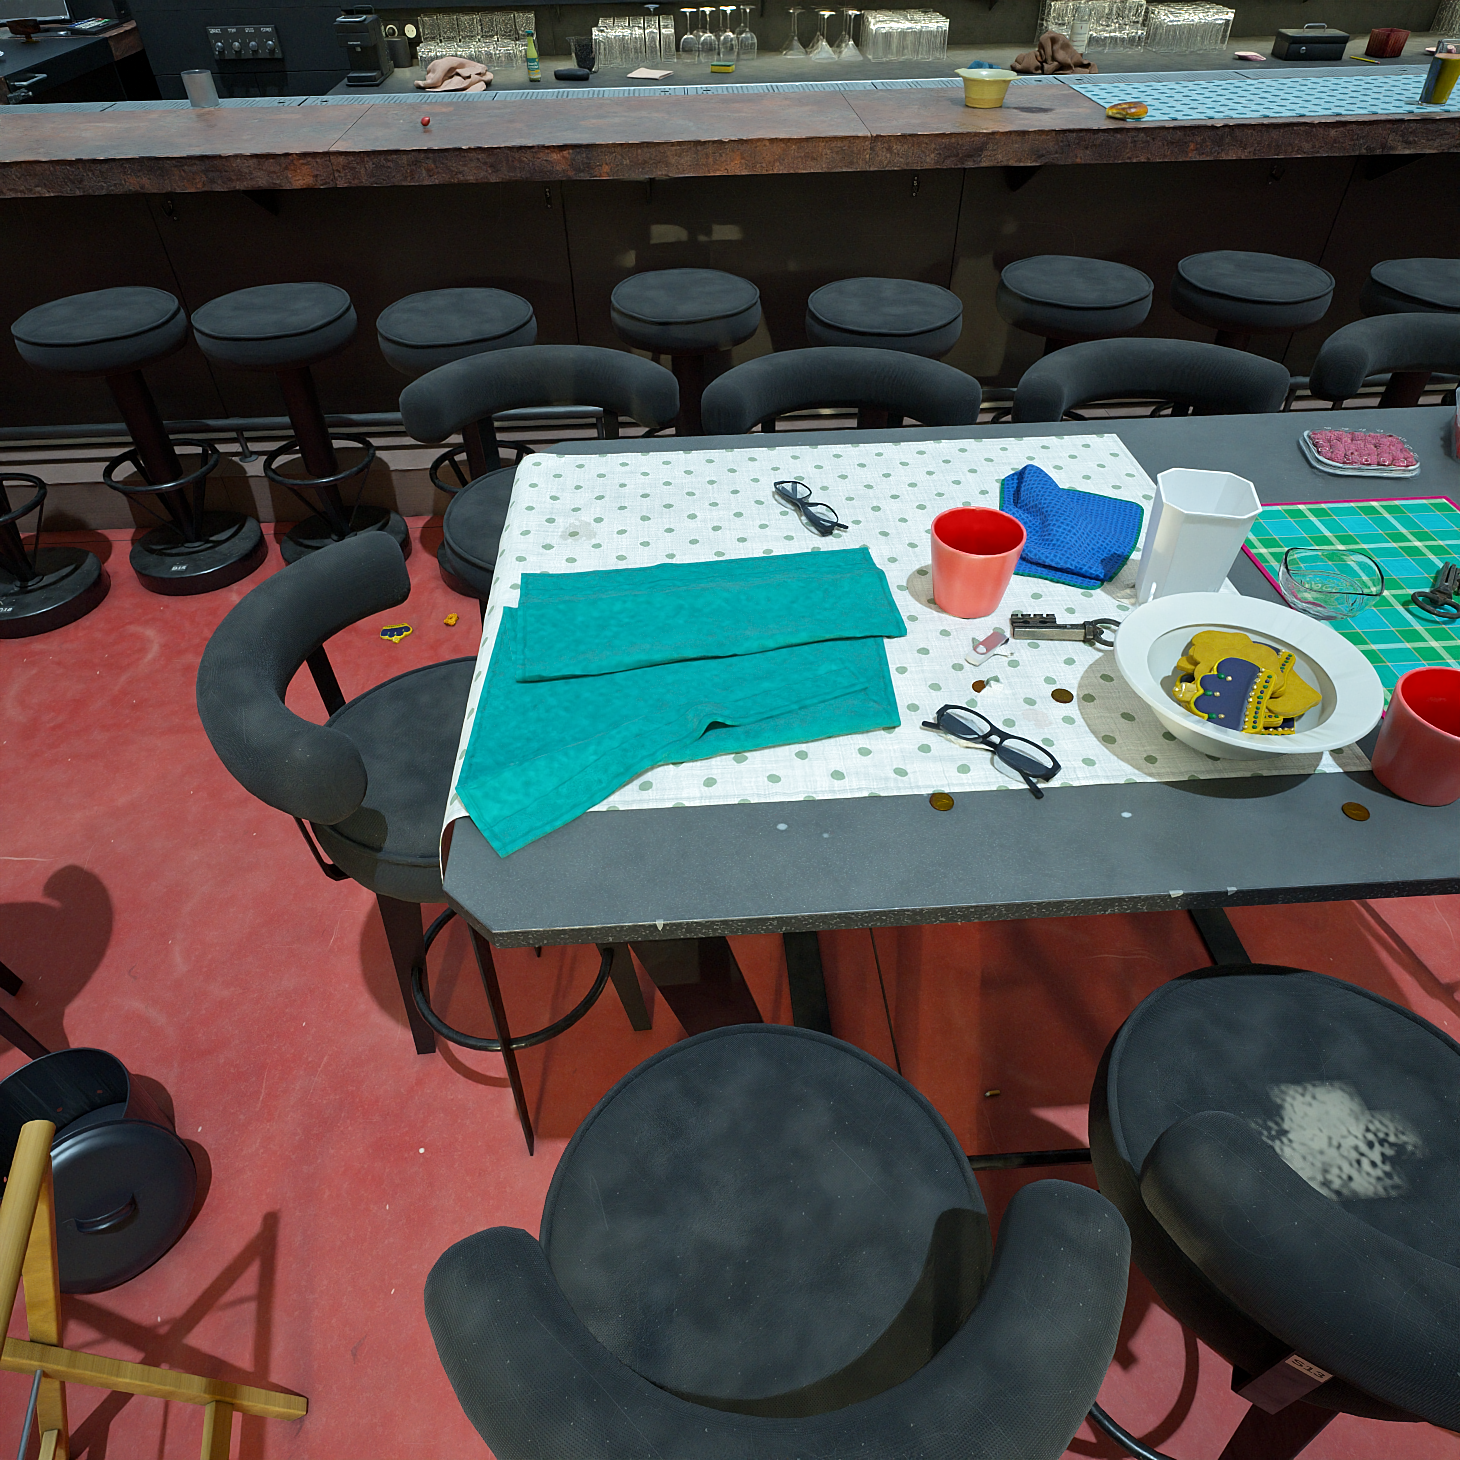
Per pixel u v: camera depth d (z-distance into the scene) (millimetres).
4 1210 871
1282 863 871
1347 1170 896
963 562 1078
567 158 2612
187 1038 1887
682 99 2985
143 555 3030
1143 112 2673
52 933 2073
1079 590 1182
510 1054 1567
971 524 1154
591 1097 1787
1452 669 912
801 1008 1904
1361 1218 869
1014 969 1974
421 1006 1615
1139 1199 893
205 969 2002
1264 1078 969
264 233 2942
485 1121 1757
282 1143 1733
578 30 4678
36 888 2163
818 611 1136
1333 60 4340
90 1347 1502
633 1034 1879
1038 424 1513
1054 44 4168
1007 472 1400
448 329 2457
